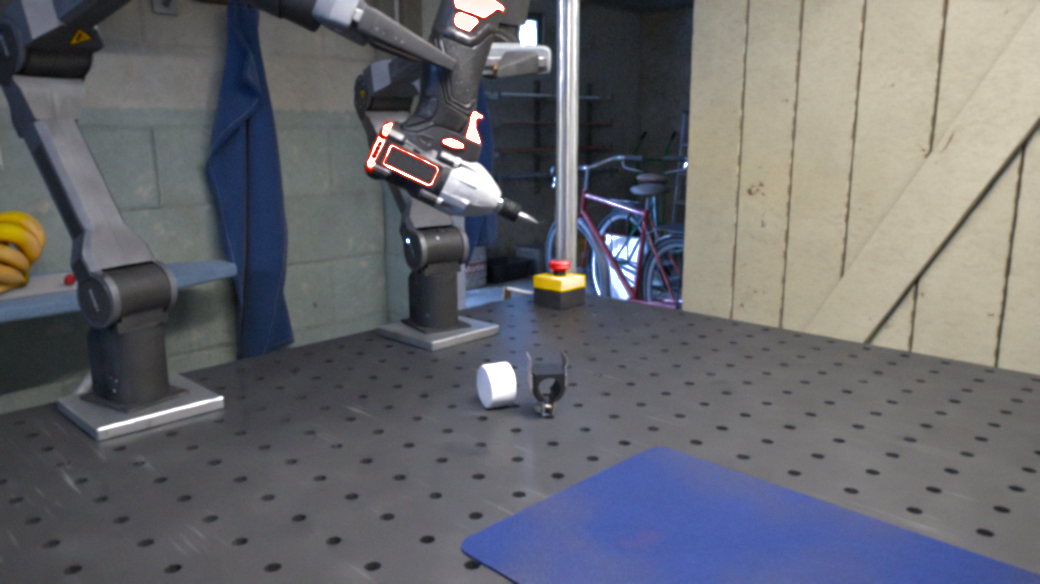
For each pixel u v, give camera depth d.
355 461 0.738
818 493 0.667
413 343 1.130
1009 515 0.627
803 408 0.869
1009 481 0.687
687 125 7.209
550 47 6.540
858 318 1.318
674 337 1.169
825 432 0.800
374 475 0.708
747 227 1.481
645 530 0.602
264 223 2.019
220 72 2.024
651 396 0.911
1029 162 1.115
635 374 0.994
